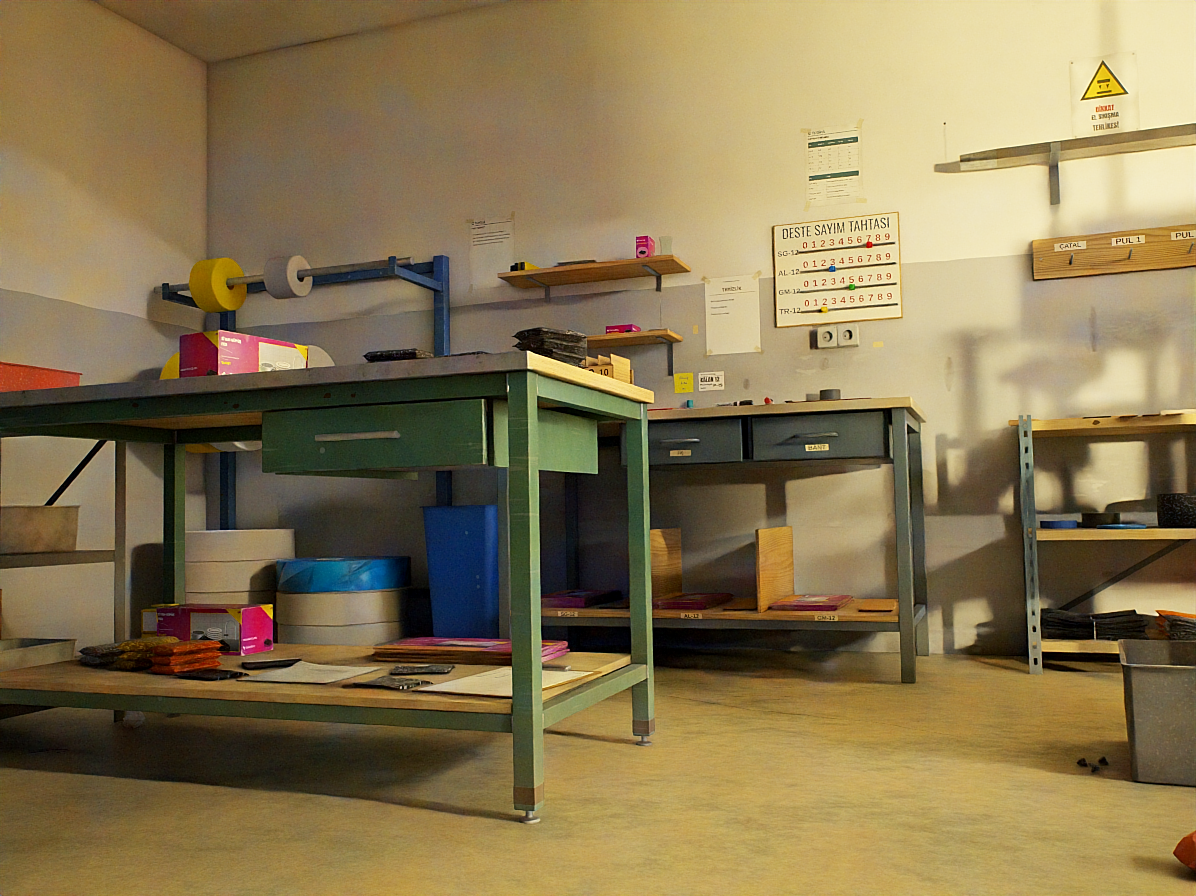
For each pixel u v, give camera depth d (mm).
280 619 4118
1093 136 3559
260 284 4850
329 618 4017
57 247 4220
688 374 4164
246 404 2062
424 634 4301
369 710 1935
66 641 2765
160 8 4517
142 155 4664
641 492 2427
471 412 1892
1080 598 3640
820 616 3275
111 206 4488
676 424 3492
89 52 4410
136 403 2156
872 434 3272
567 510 4240
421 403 1928
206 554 4222
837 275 3968
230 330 4900
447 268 4542
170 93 4839
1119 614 3435
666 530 3902
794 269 4026
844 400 3261
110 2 4456
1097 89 3699
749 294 4094
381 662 2391
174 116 4857
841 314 3956
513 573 1844
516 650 1835
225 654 2572
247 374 2021
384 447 1951
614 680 2206
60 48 4273
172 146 4837
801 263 4017
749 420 3424
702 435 3460
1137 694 2000
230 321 4903
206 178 5039
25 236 4083
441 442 1910
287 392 2030
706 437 3455
